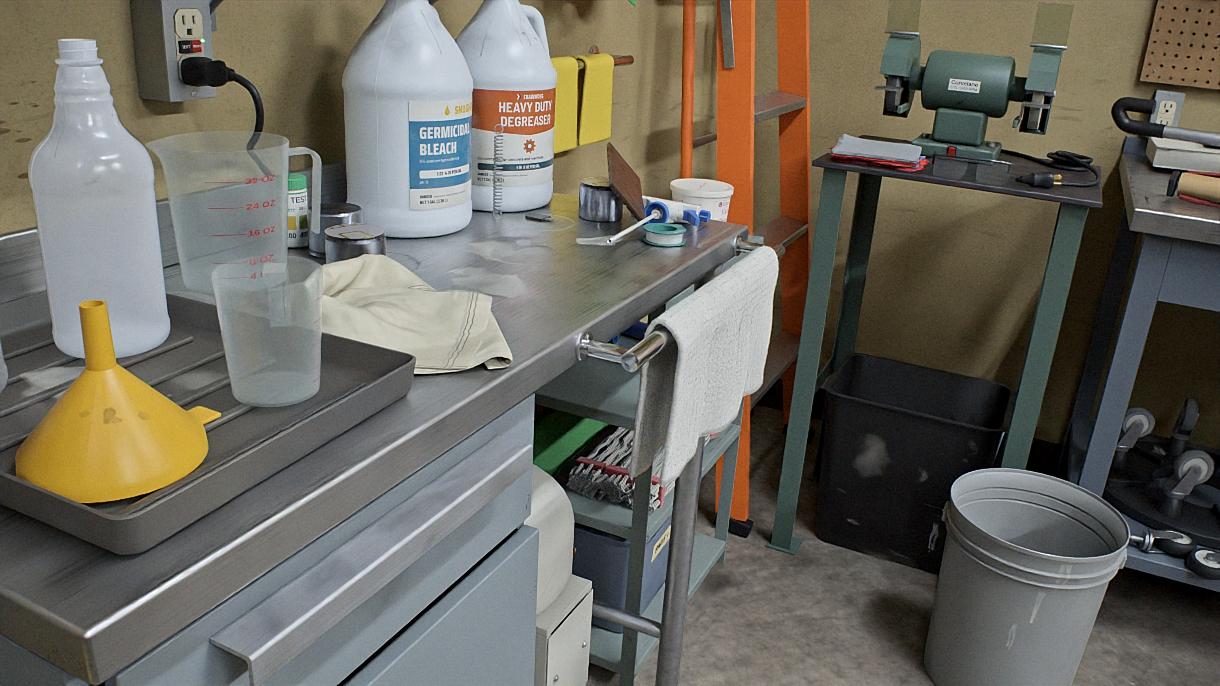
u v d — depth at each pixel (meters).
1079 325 2.373
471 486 0.735
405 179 1.087
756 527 2.204
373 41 1.058
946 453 1.947
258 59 1.090
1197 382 2.285
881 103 2.431
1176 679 1.762
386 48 1.050
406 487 0.708
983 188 1.682
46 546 0.503
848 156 1.782
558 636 1.212
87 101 0.668
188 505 0.520
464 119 1.110
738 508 2.148
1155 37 2.089
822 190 1.836
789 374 2.575
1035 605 1.537
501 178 1.208
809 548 2.132
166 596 0.481
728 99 1.927
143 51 0.935
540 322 0.878
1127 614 1.952
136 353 0.728
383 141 1.072
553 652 1.209
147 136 0.977
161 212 0.948
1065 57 2.206
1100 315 2.309
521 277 1.004
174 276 0.943
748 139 1.929
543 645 1.193
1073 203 1.622
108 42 0.913
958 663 1.655
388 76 1.047
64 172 0.661
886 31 1.918
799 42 2.245
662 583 1.861
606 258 1.090
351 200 1.128
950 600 1.657
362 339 0.764
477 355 0.779
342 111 1.236
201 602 0.505
